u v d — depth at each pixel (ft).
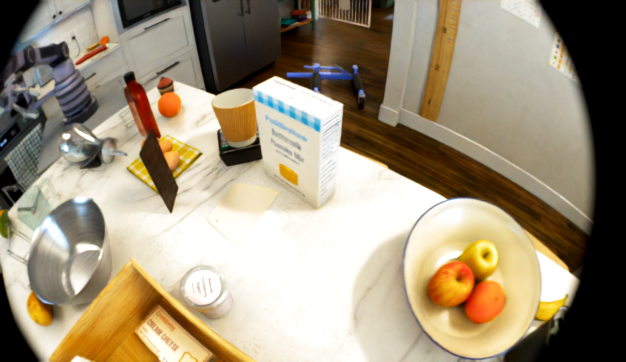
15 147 3.742
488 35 4.186
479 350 0.928
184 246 1.690
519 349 0.859
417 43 5.566
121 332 1.178
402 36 5.473
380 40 11.963
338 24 13.711
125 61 5.812
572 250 3.969
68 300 1.026
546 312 0.996
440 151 6.540
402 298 1.394
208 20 6.538
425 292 1.348
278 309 1.410
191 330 1.294
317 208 1.828
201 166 2.170
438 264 1.465
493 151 5.800
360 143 6.813
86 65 4.855
